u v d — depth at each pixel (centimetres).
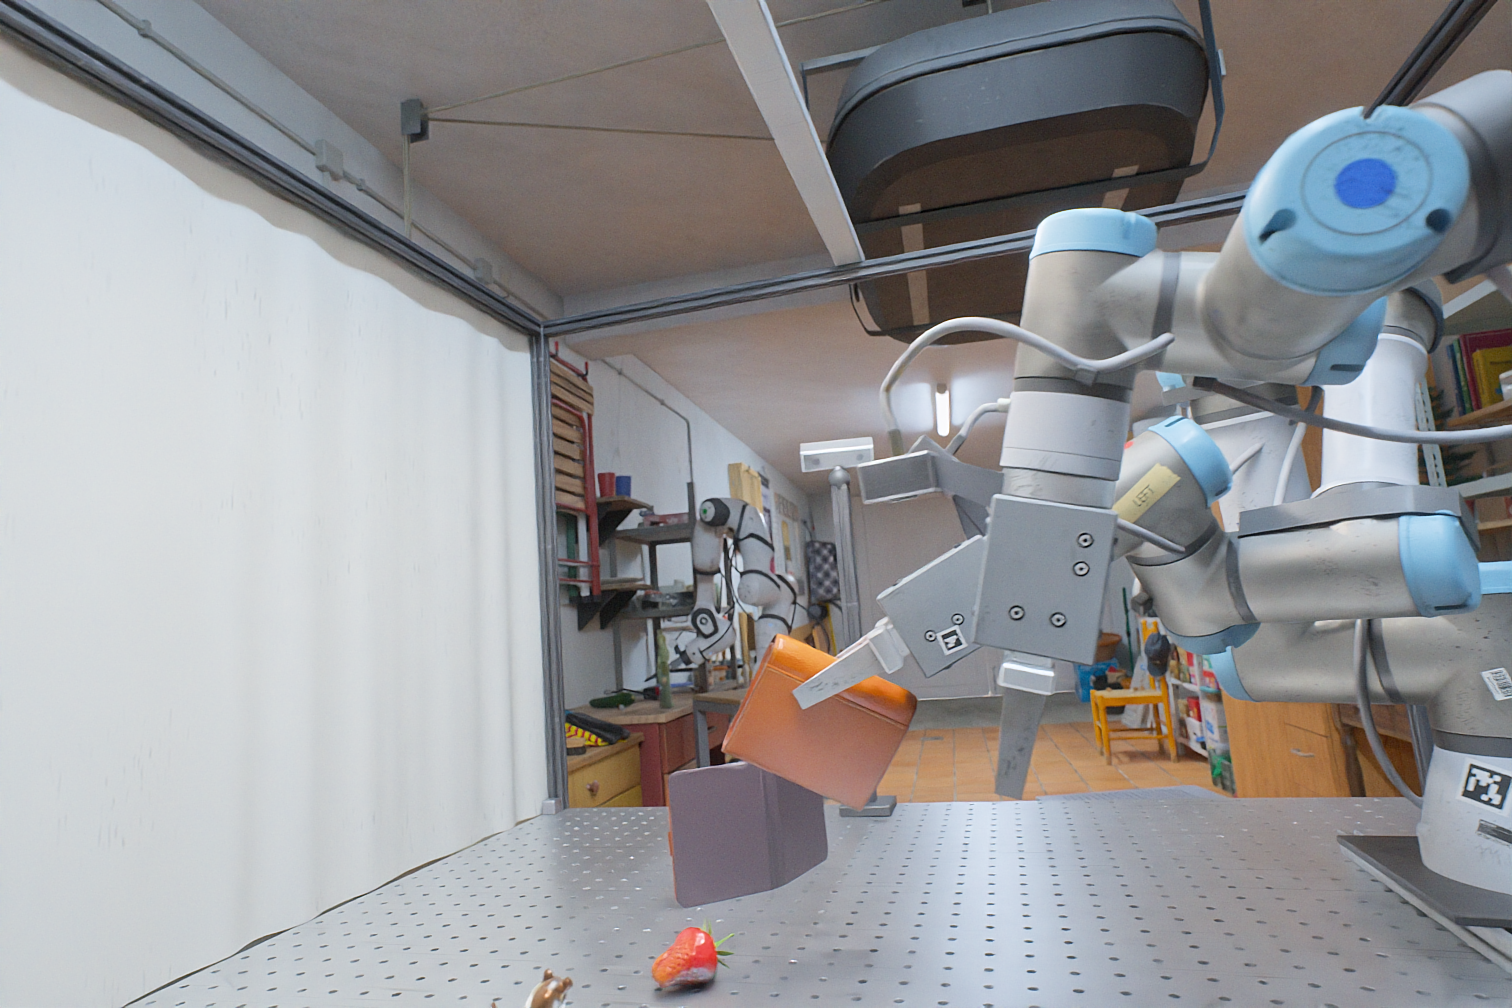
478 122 222.1
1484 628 56.9
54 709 57.1
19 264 58.6
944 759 641.9
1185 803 92.8
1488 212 30.7
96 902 58.1
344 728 82.1
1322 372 41.8
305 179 81.0
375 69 205.1
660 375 470.3
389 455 92.3
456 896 78.4
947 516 947.8
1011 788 47.1
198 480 69.8
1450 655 58.1
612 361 400.7
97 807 58.8
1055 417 44.6
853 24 202.2
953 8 199.6
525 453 119.6
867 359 470.1
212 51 184.0
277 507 77.2
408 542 94.4
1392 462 53.2
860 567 961.9
